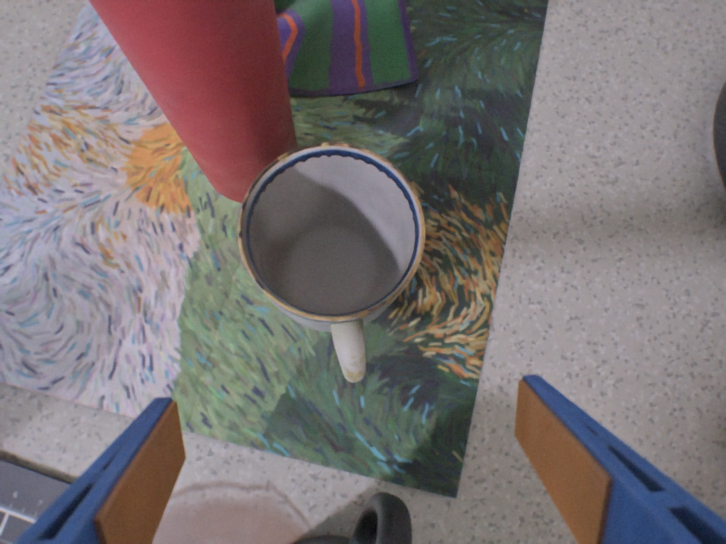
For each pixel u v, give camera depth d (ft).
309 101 0.874
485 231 0.846
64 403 0.740
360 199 0.718
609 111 0.923
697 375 0.823
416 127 0.880
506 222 0.853
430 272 0.823
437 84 0.902
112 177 0.819
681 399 0.812
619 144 0.909
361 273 0.781
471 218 0.850
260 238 0.645
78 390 0.739
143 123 0.844
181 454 0.330
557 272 0.844
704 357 0.831
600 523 0.239
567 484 0.273
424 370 0.785
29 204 0.798
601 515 0.237
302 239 0.783
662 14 0.984
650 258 0.863
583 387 0.804
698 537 0.200
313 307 0.761
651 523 0.202
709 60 0.968
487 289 0.824
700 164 0.913
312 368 0.772
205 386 0.754
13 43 0.864
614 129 0.915
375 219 0.745
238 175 0.695
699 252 0.873
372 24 0.897
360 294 0.773
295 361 0.773
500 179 0.868
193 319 0.774
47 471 0.717
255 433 0.745
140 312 0.772
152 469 0.278
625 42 0.961
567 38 0.952
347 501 0.740
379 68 0.896
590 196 0.881
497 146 0.884
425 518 0.743
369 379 0.775
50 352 0.748
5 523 0.685
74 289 0.772
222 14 0.399
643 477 0.231
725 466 0.793
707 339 0.838
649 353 0.825
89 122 0.837
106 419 0.740
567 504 0.274
